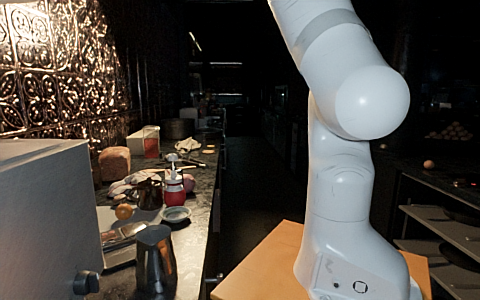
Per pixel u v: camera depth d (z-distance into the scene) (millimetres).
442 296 1519
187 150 1769
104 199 978
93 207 411
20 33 892
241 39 7464
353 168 423
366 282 425
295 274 512
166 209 848
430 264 1333
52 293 312
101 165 1144
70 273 349
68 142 382
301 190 3540
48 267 306
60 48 1112
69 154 350
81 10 1272
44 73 1012
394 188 1516
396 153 1583
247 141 7037
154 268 507
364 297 431
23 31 904
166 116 3061
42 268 296
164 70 2963
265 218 2758
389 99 314
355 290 436
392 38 1528
